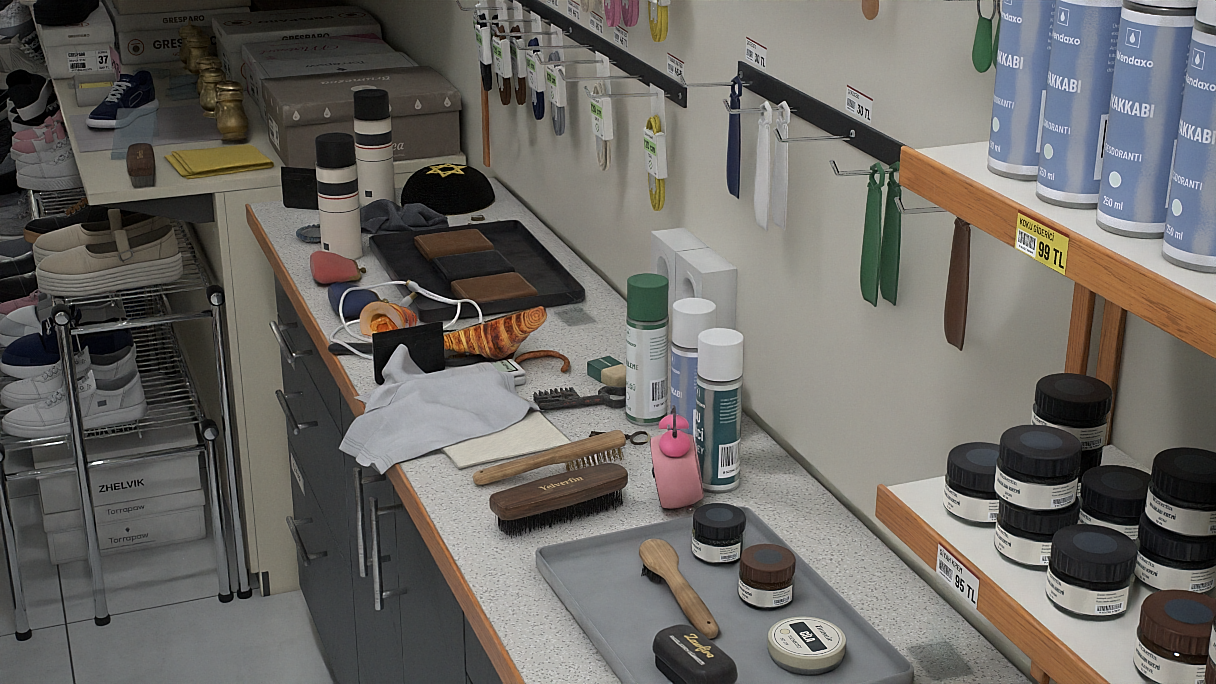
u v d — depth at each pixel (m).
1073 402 1.265
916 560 1.759
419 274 2.635
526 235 2.784
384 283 2.534
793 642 1.627
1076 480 1.195
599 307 2.515
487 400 2.171
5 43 4.613
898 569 1.804
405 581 2.264
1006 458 1.196
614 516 1.912
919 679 1.613
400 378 2.192
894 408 1.758
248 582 3.443
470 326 2.315
